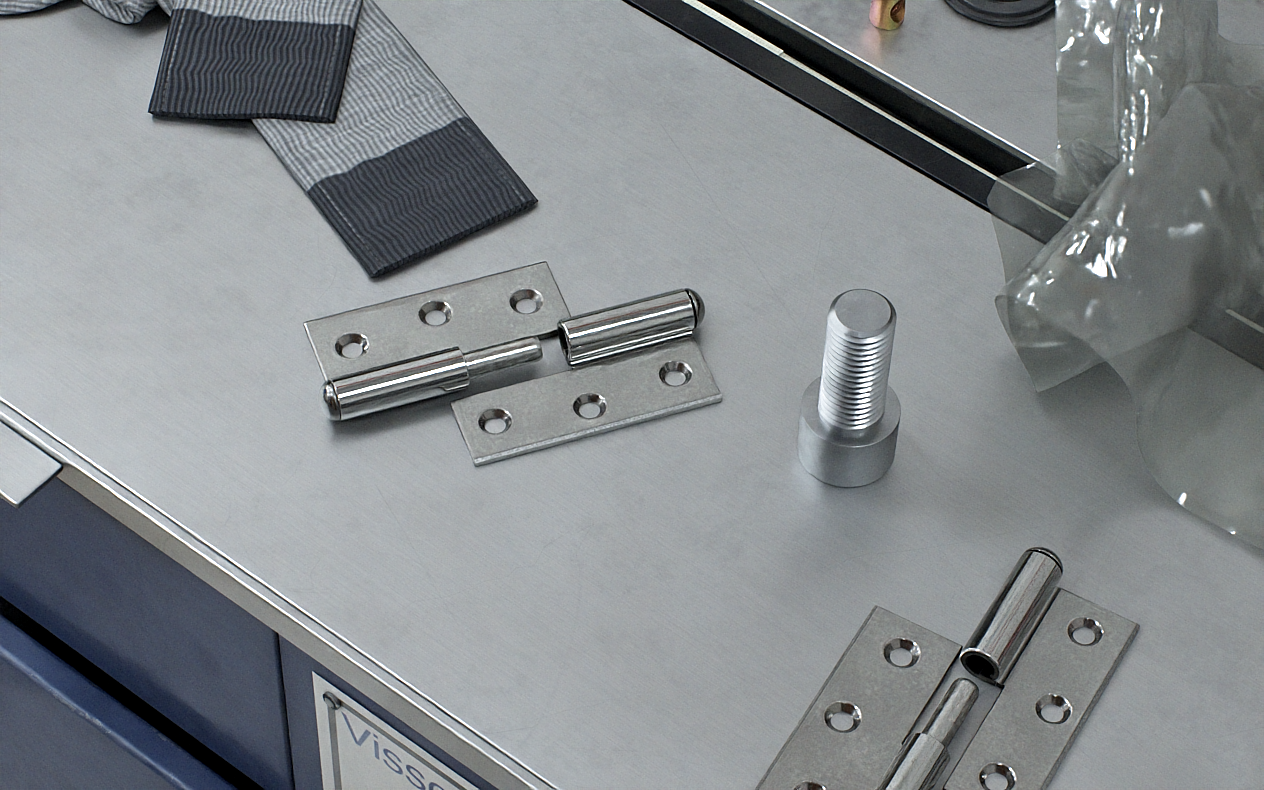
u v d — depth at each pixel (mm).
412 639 932
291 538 954
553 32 1089
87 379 989
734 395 993
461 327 1003
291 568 947
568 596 944
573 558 952
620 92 1073
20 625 1701
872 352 930
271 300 1011
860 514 966
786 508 966
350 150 1048
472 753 913
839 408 952
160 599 1027
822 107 1071
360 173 1041
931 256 1031
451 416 984
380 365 993
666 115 1067
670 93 1073
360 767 1007
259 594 941
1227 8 1106
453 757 958
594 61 1081
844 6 1101
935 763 897
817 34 1093
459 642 932
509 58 1081
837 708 920
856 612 943
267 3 1084
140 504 960
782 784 902
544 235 1032
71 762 1132
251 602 947
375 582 945
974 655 929
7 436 978
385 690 925
